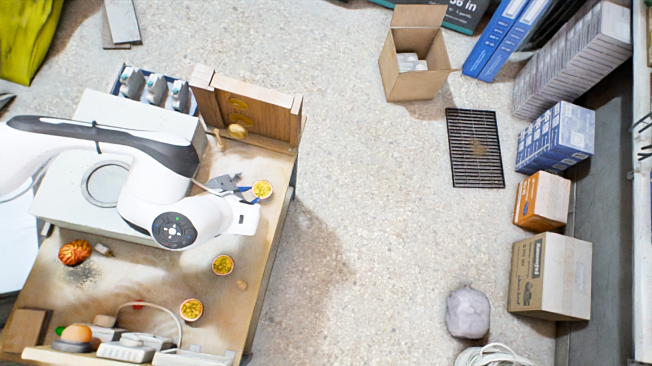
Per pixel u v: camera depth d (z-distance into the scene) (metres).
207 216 0.709
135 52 1.915
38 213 0.870
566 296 1.782
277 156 1.161
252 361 1.696
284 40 2.117
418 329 1.894
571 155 1.971
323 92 2.093
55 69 1.811
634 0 1.624
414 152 2.128
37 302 0.937
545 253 1.819
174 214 0.664
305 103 2.053
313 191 1.946
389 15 2.316
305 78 2.089
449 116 2.236
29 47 1.719
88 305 0.959
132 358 0.775
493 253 2.085
